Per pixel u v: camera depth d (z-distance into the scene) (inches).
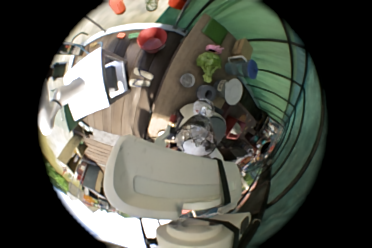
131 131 41.22
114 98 16.88
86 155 35.67
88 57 5.61
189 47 12.72
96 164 42.34
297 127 9.06
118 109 32.95
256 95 54.07
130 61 24.16
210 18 8.11
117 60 16.69
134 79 28.65
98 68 8.84
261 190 10.49
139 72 26.95
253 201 8.72
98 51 6.45
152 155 2.81
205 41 12.36
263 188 11.06
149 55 25.61
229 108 38.06
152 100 36.83
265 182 12.69
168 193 2.13
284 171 6.40
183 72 15.59
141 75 28.85
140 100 34.94
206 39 12.07
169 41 24.18
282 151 17.74
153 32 16.77
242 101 54.96
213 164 3.94
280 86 17.77
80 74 6.46
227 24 10.33
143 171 2.23
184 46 12.39
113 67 17.84
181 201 1.99
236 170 4.44
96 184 30.05
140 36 15.14
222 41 12.41
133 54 22.87
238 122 40.25
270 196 4.97
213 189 2.92
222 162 4.33
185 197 2.24
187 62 14.57
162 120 20.05
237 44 11.89
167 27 18.44
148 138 21.53
